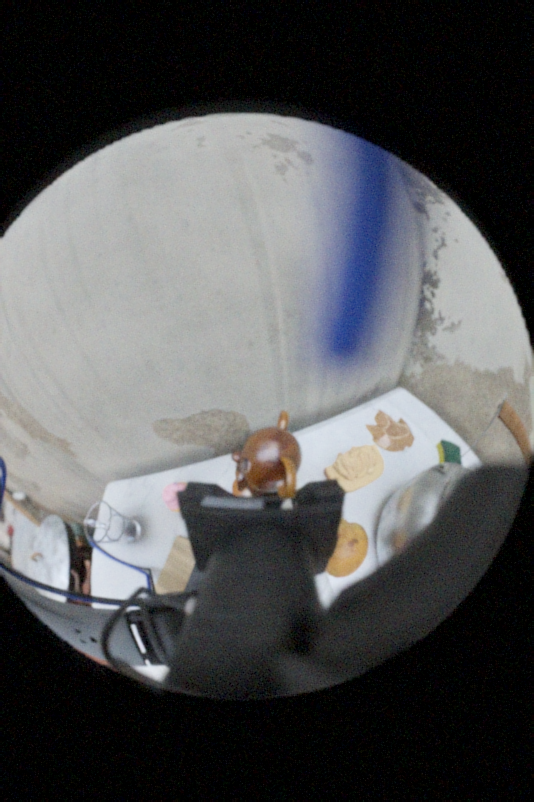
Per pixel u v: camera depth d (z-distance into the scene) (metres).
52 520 0.249
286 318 0.216
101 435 0.264
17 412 0.146
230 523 0.077
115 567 0.154
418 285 0.184
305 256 0.157
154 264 0.130
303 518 0.072
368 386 0.368
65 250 0.061
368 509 0.181
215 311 0.190
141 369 0.212
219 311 0.191
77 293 0.111
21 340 0.091
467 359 0.130
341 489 0.092
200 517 0.079
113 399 0.227
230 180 0.069
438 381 0.241
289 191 0.085
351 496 0.209
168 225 0.101
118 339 0.174
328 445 0.299
